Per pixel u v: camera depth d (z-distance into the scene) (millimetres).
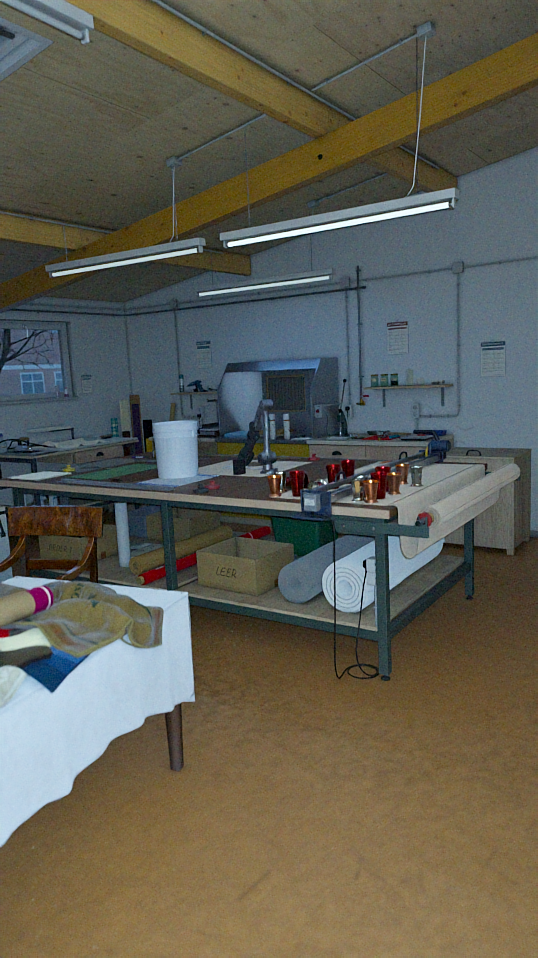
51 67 3265
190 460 4532
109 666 2300
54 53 3162
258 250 7114
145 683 2516
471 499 3547
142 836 2425
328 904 2084
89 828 2484
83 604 2370
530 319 5829
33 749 1985
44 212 5024
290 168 4251
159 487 4149
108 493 4278
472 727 3019
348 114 4269
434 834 2361
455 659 3698
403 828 2397
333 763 2796
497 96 3559
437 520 3183
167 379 8165
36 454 6504
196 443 4579
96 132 3963
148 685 2533
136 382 8451
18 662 2005
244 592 4083
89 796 2668
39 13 2469
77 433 7850
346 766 2772
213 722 3165
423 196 3674
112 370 8249
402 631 4110
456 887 2128
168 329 8037
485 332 6047
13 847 2412
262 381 7279
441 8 3388
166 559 4210
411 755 2827
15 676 1941
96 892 2183
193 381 7736
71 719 2135
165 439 4472
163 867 2271
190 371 7952
